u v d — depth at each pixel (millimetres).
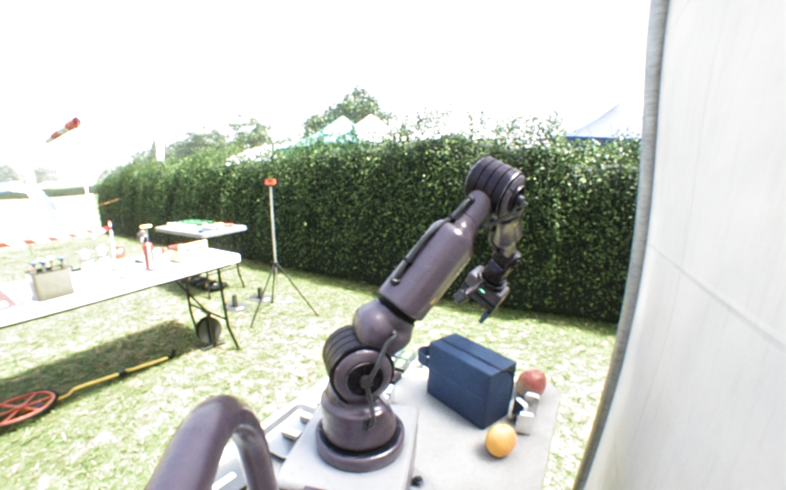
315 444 472
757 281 270
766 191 273
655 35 632
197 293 3778
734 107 338
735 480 263
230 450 654
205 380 2120
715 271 347
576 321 2922
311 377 2232
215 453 137
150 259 1989
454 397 787
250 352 2532
